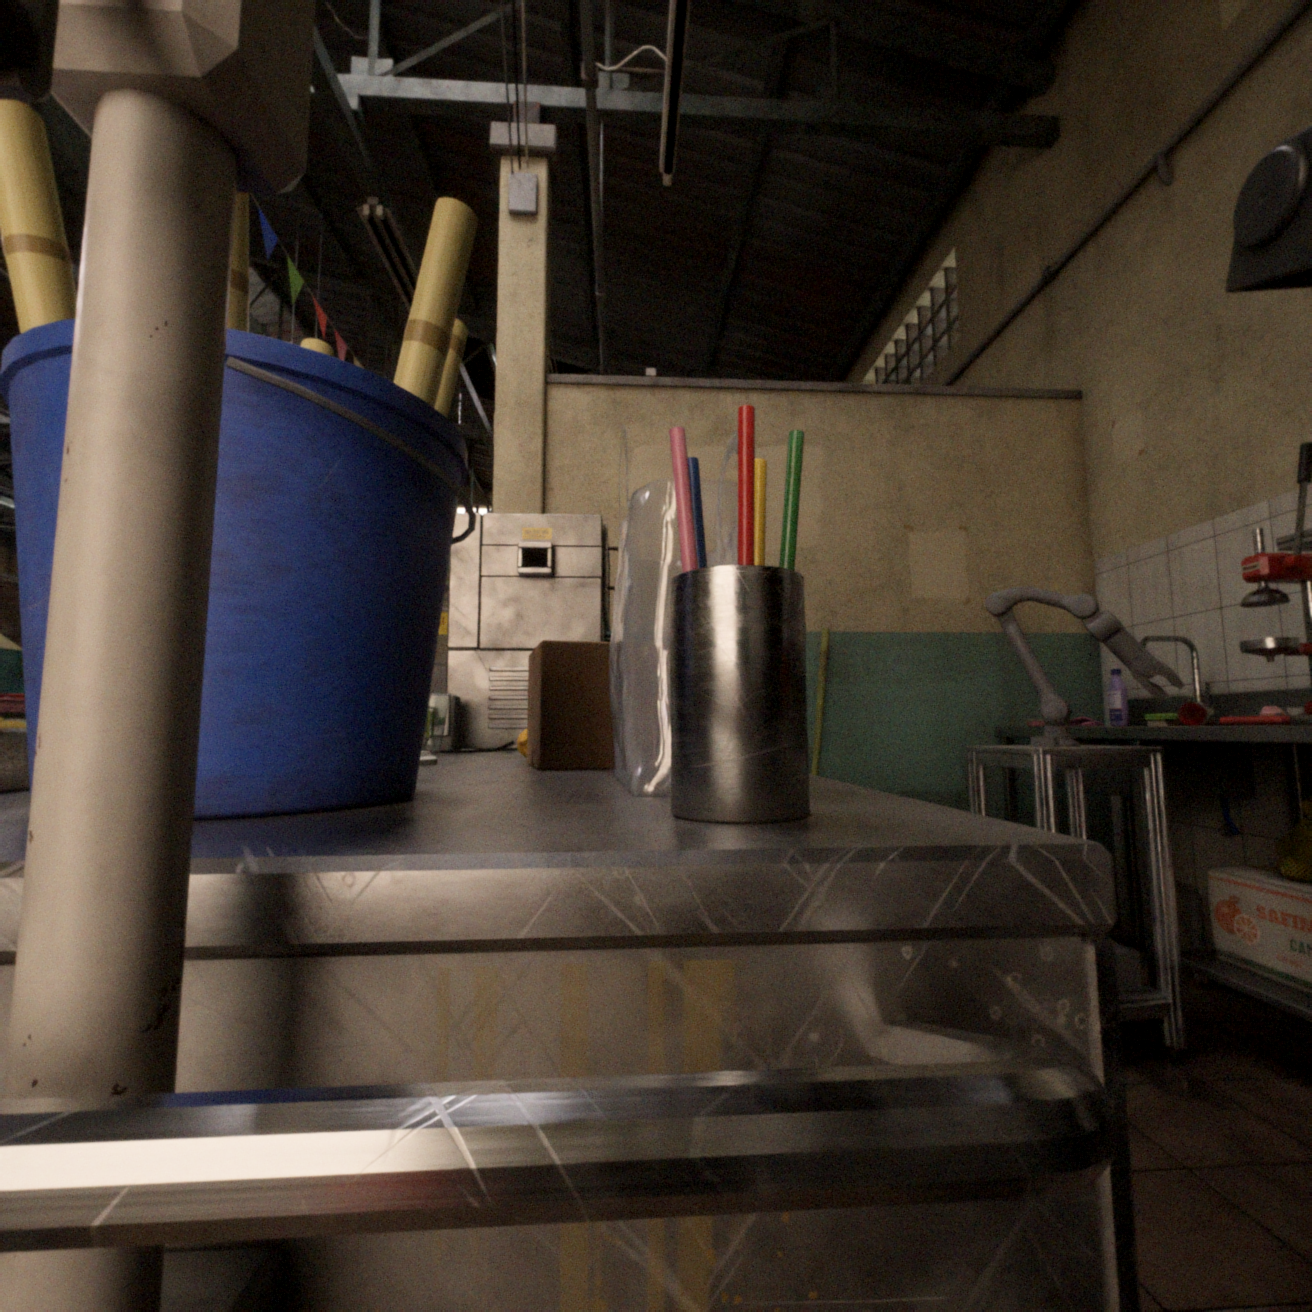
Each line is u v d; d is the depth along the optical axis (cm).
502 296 280.5
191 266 20.8
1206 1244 110.5
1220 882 179.7
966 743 278.8
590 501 279.0
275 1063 24.8
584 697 80.3
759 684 33.8
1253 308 217.2
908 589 284.2
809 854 26.1
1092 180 292.0
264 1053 24.8
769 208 456.1
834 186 426.8
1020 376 344.6
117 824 18.4
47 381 34.8
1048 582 288.7
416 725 45.5
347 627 39.0
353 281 636.1
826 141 398.1
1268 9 212.4
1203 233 236.0
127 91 20.3
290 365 36.2
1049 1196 26.1
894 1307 25.3
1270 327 211.5
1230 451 225.3
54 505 34.7
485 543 158.3
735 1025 26.0
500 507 271.1
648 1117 13.4
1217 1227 114.2
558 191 307.3
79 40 19.3
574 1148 13.0
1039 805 174.2
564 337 644.3
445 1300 24.3
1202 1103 151.9
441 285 44.2
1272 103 211.0
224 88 20.6
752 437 34.7
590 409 283.1
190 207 20.8
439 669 1191.8
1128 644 183.5
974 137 314.5
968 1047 19.7
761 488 41.3
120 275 19.7
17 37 15.5
